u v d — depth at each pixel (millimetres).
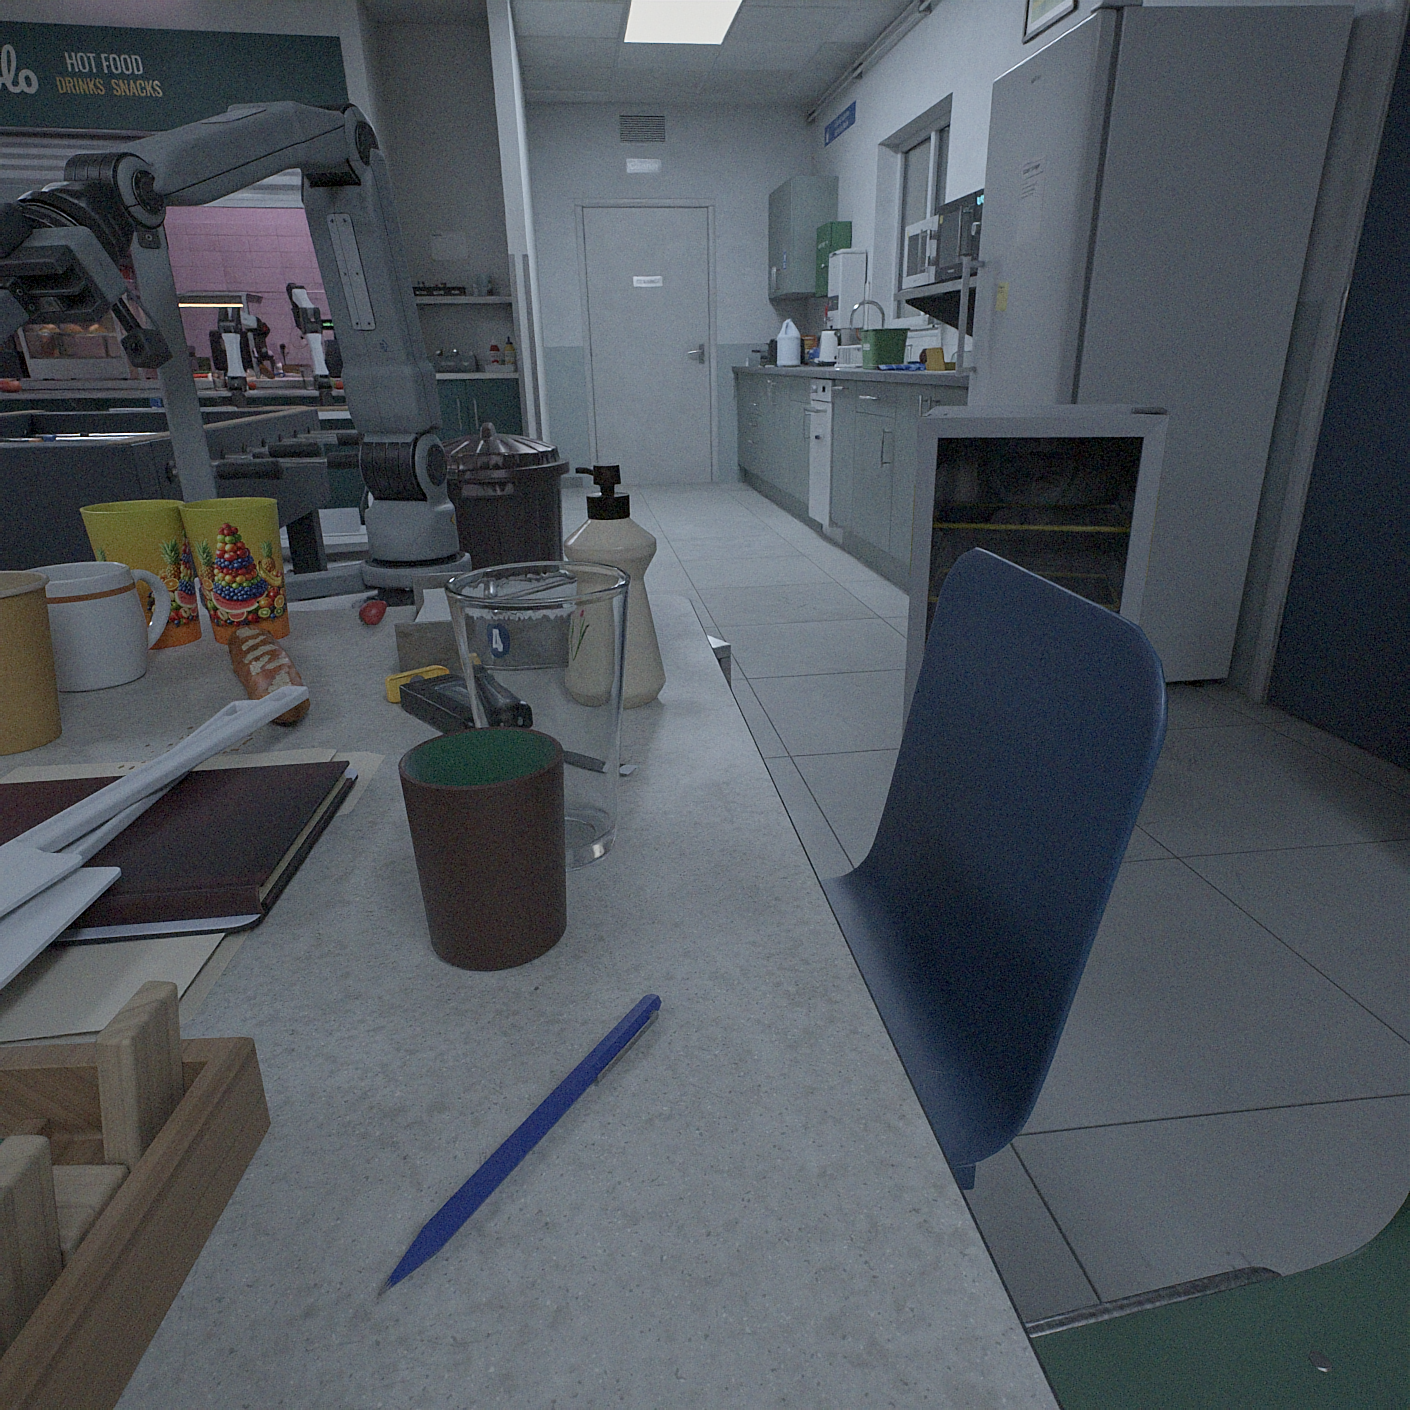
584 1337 260
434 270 5797
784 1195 301
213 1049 317
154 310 1050
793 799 2281
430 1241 281
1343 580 2518
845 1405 242
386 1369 253
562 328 7529
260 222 7034
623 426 7835
